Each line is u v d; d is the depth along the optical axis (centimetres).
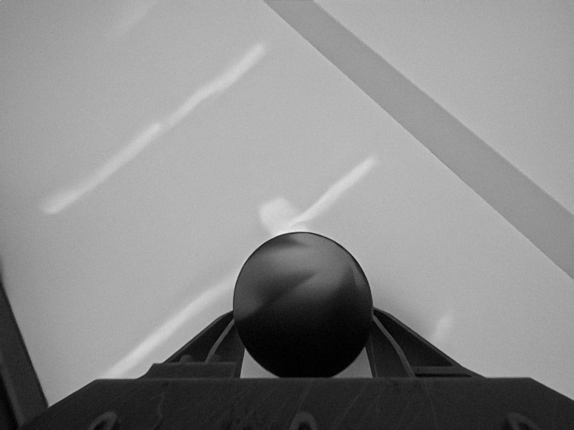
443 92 13.6
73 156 15.7
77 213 14.7
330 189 13.1
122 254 13.7
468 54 14.0
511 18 14.2
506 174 12.1
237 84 15.5
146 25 17.7
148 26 17.6
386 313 9.3
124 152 15.3
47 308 13.5
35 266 14.2
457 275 11.4
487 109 13.1
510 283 11.0
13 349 12.6
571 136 12.2
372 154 13.3
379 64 14.5
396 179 12.8
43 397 12.4
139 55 17.1
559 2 14.0
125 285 13.3
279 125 14.4
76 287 13.6
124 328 12.7
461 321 10.9
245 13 16.8
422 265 11.7
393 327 9.0
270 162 13.9
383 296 11.6
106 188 14.9
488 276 11.2
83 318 13.1
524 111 12.8
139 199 14.4
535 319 10.6
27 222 15.0
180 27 17.2
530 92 13.0
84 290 13.5
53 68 17.8
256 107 14.9
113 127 15.9
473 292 11.1
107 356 12.5
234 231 13.2
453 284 11.3
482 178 12.2
